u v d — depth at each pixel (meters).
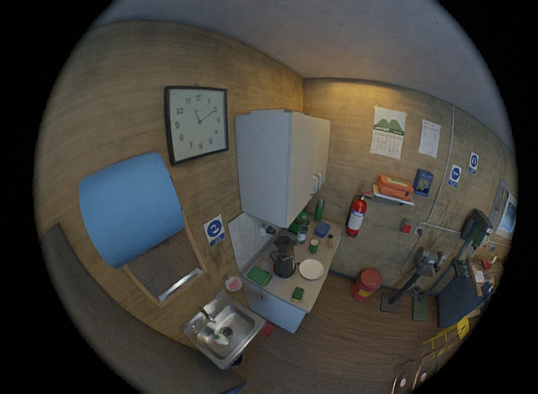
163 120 0.400
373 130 1.090
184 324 0.561
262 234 1.135
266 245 1.292
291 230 1.476
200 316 0.677
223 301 0.821
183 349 0.440
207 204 0.672
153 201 0.240
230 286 0.797
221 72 0.535
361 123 1.131
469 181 0.561
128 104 0.266
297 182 0.738
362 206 1.232
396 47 0.336
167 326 0.455
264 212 0.802
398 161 1.045
